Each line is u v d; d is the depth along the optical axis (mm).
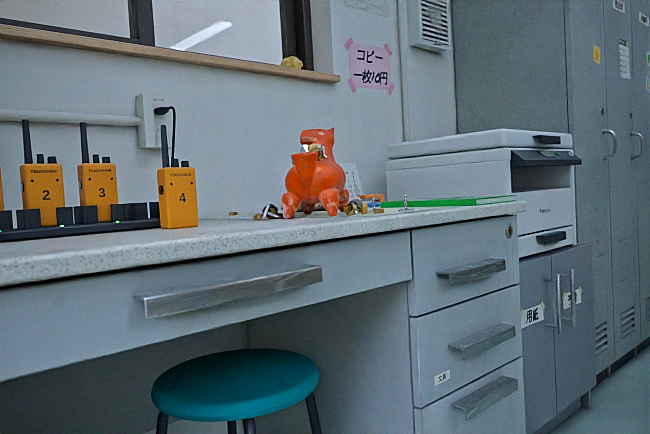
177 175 850
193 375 943
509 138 1363
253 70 1394
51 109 1077
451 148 1464
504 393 1090
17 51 1036
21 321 519
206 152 1319
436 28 1948
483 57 1955
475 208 1045
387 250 893
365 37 1718
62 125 1091
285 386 866
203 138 1314
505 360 1161
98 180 880
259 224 838
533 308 1420
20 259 502
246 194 1400
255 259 709
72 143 1104
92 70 1133
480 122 1983
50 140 1076
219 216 1282
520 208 1170
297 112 1521
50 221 830
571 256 1590
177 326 631
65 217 838
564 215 1587
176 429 1260
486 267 1045
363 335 1046
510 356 1176
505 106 1905
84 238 738
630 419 1639
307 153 923
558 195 1559
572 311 1504
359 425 1074
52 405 1044
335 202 947
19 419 1005
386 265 891
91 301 564
